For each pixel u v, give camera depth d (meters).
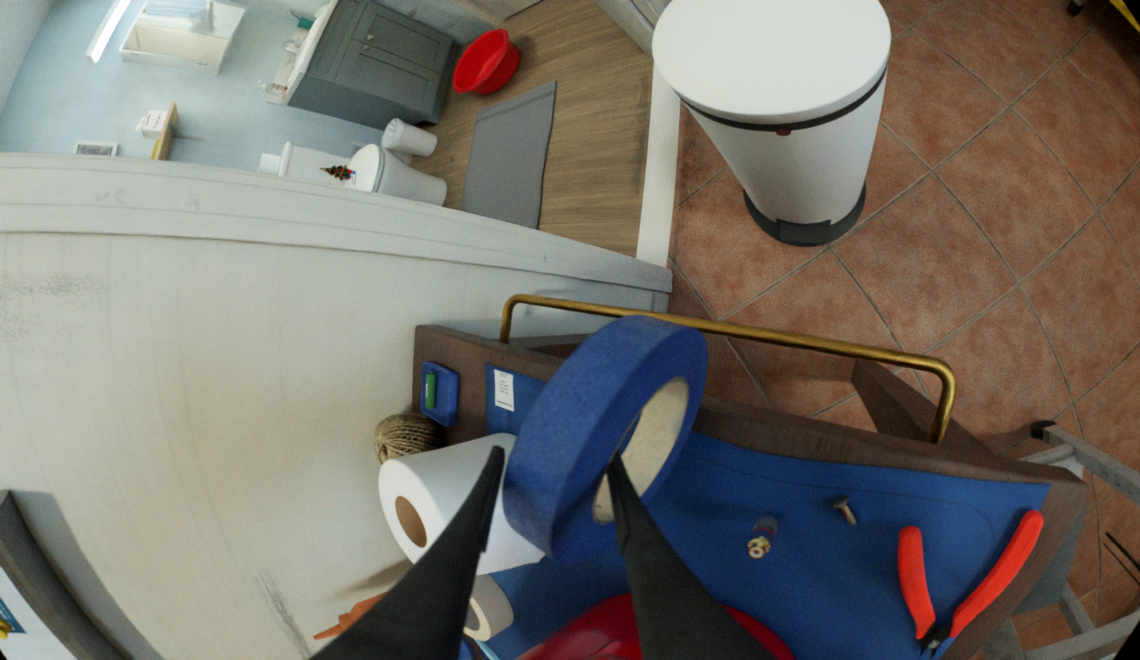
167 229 0.189
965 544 0.092
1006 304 0.435
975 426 0.476
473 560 0.077
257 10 1.003
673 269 0.985
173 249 0.206
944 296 0.542
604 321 0.769
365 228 0.343
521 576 0.301
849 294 0.694
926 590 0.094
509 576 0.312
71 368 0.134
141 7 0.499
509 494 0.116
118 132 0.730
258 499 0.287
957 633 0.070
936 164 0.518
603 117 1.110
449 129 1.700
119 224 0.152
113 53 0.520
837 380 0.712
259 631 0.257
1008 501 0.081
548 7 1.261
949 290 0.533
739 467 0.183
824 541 0.147
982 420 0.466
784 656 0.129
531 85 1.324
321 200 0.299
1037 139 0.308
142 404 0.193
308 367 0.331
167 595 0.175
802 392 0.767
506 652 0.328
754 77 0.296
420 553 0.214
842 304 0.706
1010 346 0.428
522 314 0.574
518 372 0.295
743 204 0.850
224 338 0.258
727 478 0.187
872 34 0.205
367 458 0.398
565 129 1.214
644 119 1.015
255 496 0.285
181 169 0.189
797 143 0.349
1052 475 0.067
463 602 0.063
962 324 0.514
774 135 0.344
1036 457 0.276
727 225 0.882
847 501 0.137
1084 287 0.275
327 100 1.391
